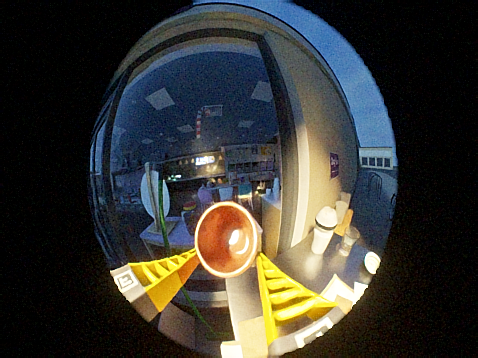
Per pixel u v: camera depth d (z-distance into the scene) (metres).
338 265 0.092
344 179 0.658
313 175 0.377
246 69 1.022
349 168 0.809
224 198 2.428
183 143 4.408
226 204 0.102
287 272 0.182
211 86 1.325
